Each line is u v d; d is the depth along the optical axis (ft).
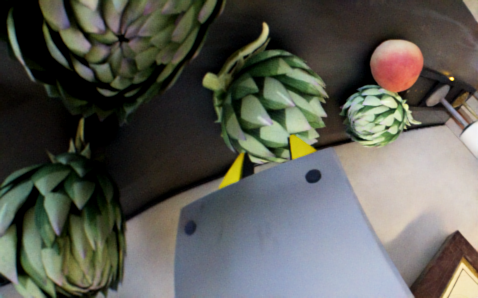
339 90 0.993
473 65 1.967
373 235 0.194
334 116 1.146
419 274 1.213
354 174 1.346
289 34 0.528
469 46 1.553
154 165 0.315
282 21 0.465
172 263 0.351
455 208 1.936
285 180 0.223
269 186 0.213
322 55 0.724
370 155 1.572
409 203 1.552
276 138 0.461
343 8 0.596
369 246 0.185
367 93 0.973
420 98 1.754
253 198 0.197
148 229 0.291
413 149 2.069
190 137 0.446
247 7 0.324
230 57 0.367
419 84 1.523
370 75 1.076
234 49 0.399
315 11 0.526
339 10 0.593
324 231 0.187
